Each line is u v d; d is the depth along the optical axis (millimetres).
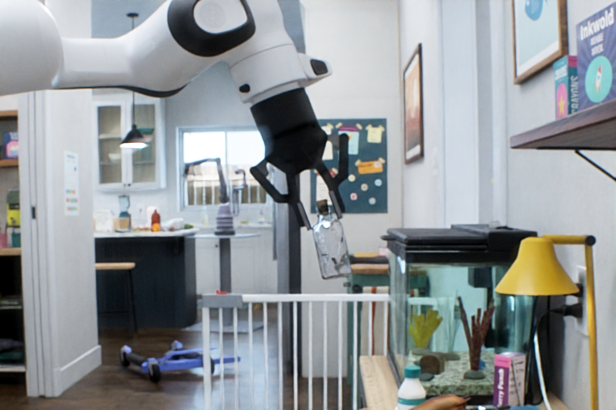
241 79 995
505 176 2127
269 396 4918
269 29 980
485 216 3438
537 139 1082
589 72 1045
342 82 5204
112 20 7796
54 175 4987
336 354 5402
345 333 5381
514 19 1904
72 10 5261
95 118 9653
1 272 5741
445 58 3254
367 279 4000
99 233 7430
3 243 5156
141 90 1031
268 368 5756
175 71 973
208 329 3445
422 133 4006
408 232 1762
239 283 9444
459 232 1744
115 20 7802
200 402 4790
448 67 3257
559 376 1637
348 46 5174
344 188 5271
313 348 5411
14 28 791
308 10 5208
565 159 1576
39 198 4810
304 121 995
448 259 1561
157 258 7628
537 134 1080
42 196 4807
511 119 2054
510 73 2041
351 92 5206
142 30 979
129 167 9683
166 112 9901
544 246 1093
